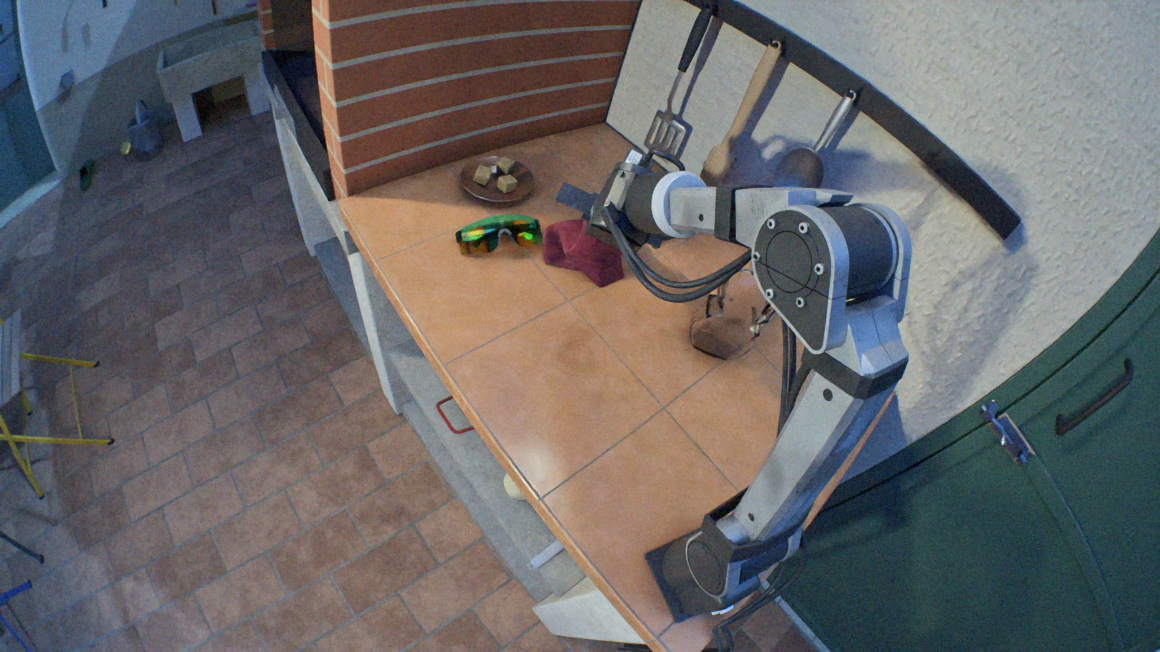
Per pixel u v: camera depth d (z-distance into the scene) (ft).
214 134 6.576
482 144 2.746
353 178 2.290
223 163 6.195
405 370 3.601
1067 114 1.108
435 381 3.608
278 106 3.156
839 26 1.806
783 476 0.984
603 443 1.846
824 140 2.007
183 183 5.766
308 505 3.847
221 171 6.082
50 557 2.303
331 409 4.470
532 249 2.386
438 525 4.075
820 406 0.860
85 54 4.060
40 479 2.720
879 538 2.930
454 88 2.291
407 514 4.064
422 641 3.406
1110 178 1.027
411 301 2.042
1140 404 1.120
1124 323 1.145
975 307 1.851
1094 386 1.386
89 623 2.177
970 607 2.333
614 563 1.568
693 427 1.975
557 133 3.098
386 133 2.224
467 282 2.173
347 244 2.598
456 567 3.881
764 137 2.451
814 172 2.208
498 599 3.791
